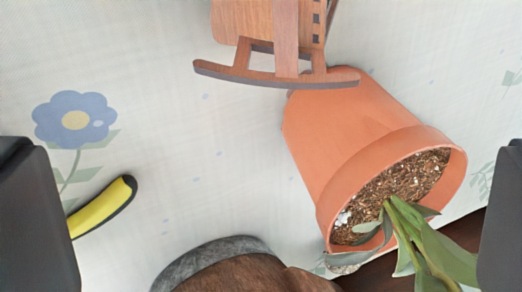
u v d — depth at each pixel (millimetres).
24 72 276
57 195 96
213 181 403
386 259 744
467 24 424
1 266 78
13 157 86
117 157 344
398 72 424
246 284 429
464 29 427
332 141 344
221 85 343
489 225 106
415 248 758
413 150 321
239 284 428
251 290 427
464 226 787
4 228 79
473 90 501
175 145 360
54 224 95
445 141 339
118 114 321
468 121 537
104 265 415
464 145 570
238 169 411
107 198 352
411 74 434
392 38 393
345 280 720
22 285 84
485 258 108
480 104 527
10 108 286
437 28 409
